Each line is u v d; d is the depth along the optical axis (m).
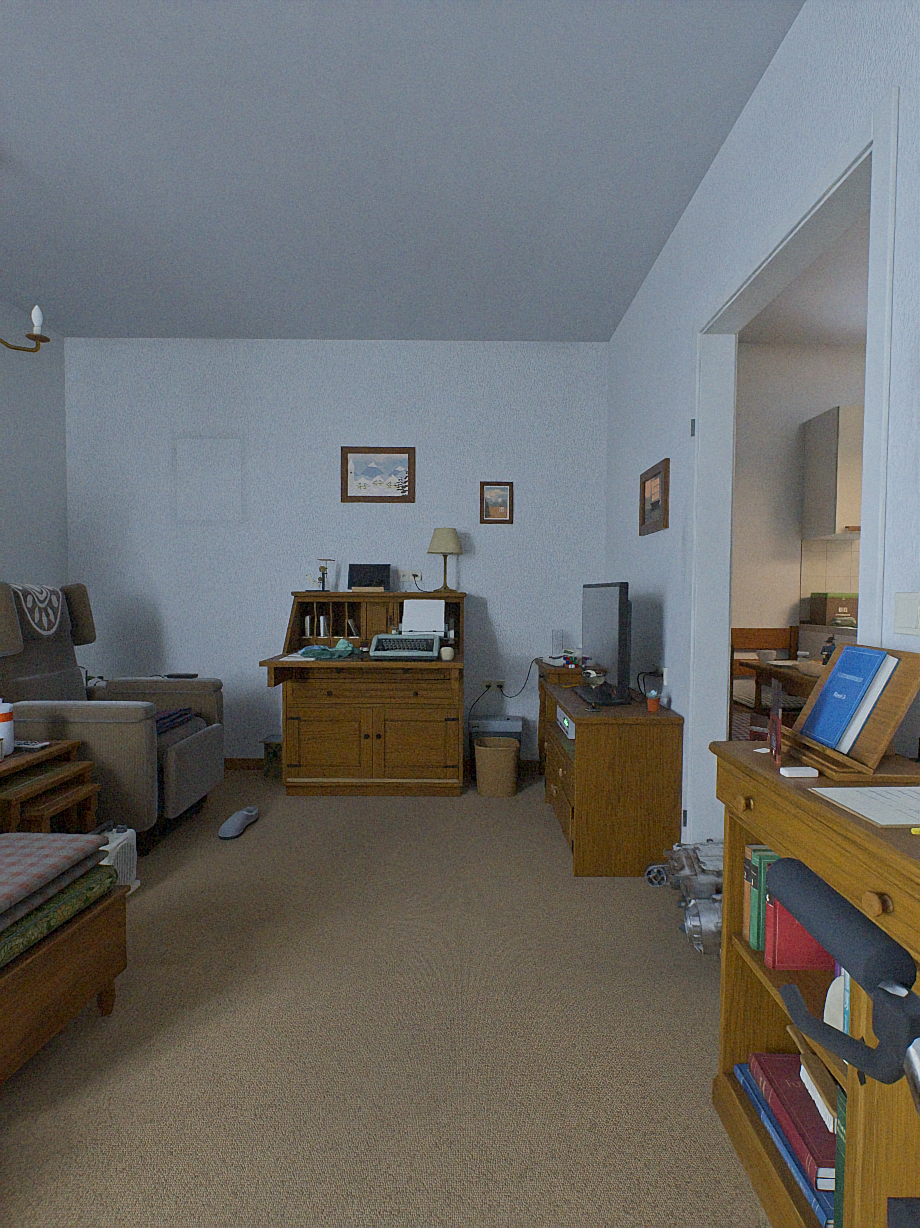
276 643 3.658
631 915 2.042
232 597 3.647
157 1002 1.594
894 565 1.199
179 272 2.847
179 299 3.111
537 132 1.967
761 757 1.130
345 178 2.192
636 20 1.581
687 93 1.810
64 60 1.712
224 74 1.755
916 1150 0.682
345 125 1.943
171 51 1.681
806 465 3.602
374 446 3.617
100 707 2.316
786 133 1.615
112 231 2.526
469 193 2.270
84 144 2.034
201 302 3.142
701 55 1.682
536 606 3.655
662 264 2.625
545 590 3.652
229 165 2.130
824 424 3.425
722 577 2.213
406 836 2.690
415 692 3.149
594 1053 1.427
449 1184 1.109
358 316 3.289
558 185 2.222
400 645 2.908
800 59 1.549
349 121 1.927
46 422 3.441
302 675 3.168
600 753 2.298
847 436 3.298
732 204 1.939
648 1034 1.490
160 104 1.865
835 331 3.434
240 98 1.840
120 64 1.724
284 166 2.133
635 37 1.629
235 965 1.754
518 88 1.796
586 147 2.032
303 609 3.501
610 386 3.548
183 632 3.654
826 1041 0.382
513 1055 1.419
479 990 1.651
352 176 2.182
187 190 2.264
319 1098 1.295
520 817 2.927
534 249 2.636
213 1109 1.266
